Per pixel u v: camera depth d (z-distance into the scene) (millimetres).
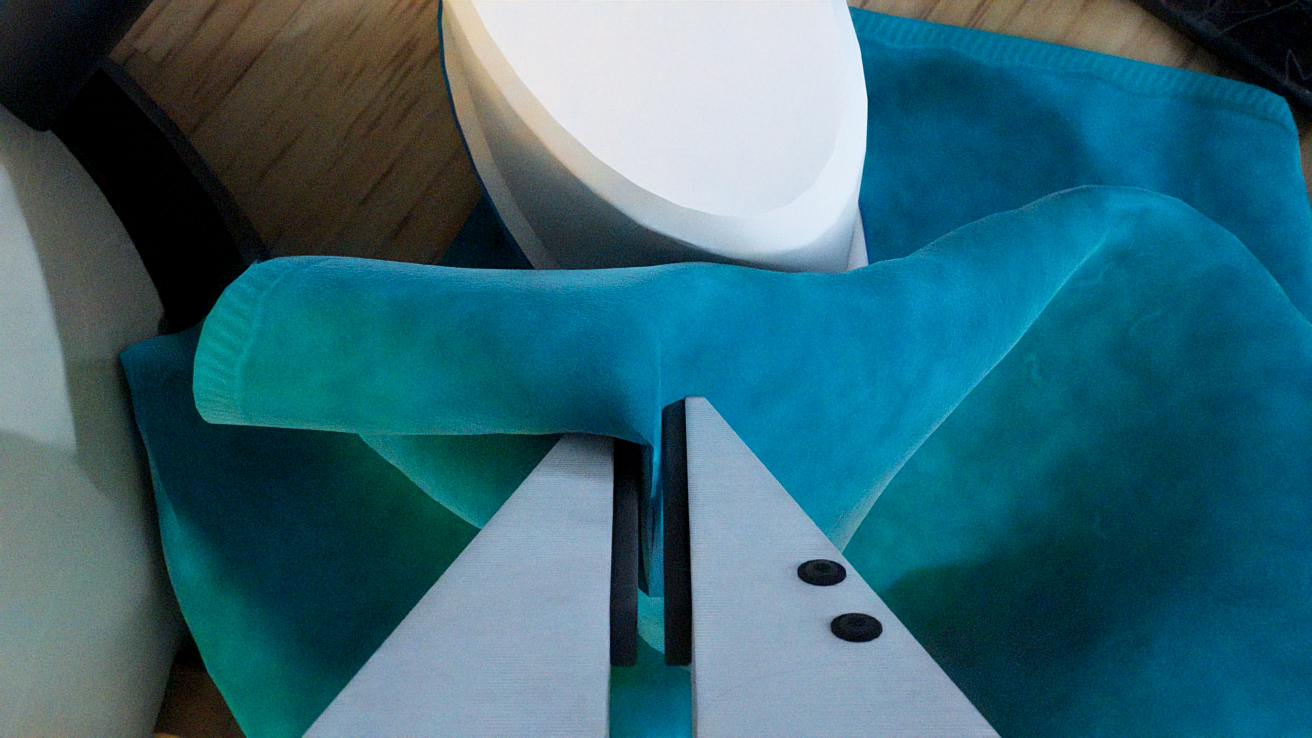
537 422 162
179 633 227
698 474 157
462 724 125
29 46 220
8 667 182
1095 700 196
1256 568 200
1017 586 221
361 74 285
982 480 229
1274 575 199
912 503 232
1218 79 282
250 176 281
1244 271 222
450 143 283
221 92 284
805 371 180
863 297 186
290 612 215
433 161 282
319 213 280
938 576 230
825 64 183
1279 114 280
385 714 126
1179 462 214
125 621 209
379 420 170
